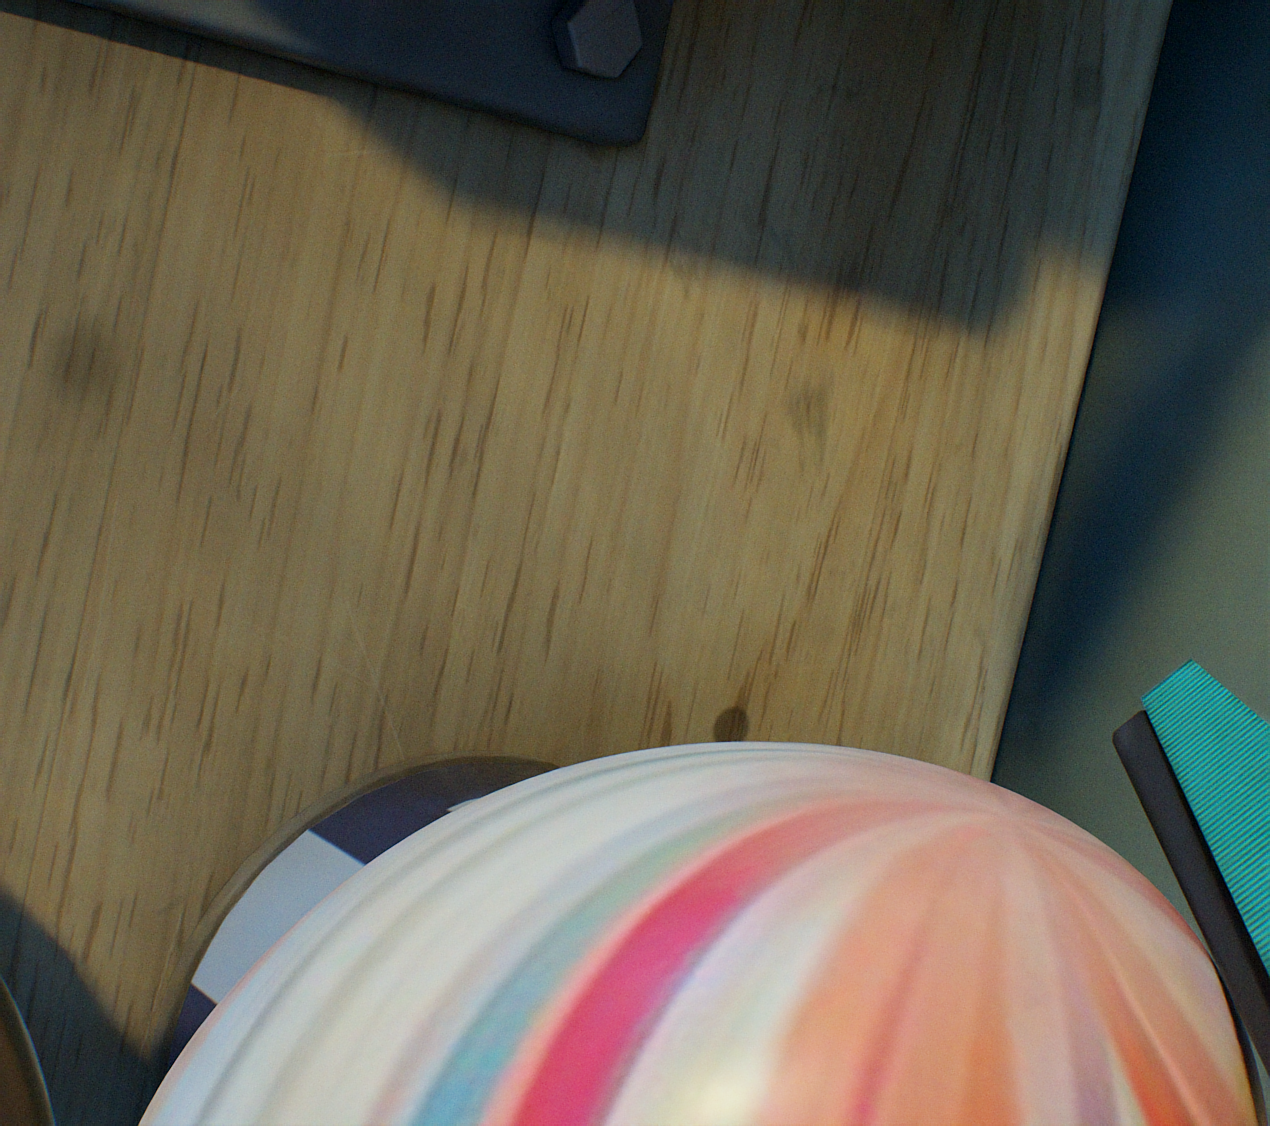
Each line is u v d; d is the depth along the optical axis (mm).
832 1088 78
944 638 468
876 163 441
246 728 399
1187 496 471
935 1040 79
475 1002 81
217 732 396
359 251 394
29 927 386
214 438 387
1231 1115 85
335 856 390
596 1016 80
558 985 81
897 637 463
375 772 411
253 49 374
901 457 456
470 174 402
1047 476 474
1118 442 488
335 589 402
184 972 397
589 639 429
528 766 418
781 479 443
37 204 367
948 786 88
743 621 444
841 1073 78
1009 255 460
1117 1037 81
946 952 80
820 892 81
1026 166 458
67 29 364
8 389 369
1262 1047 83
